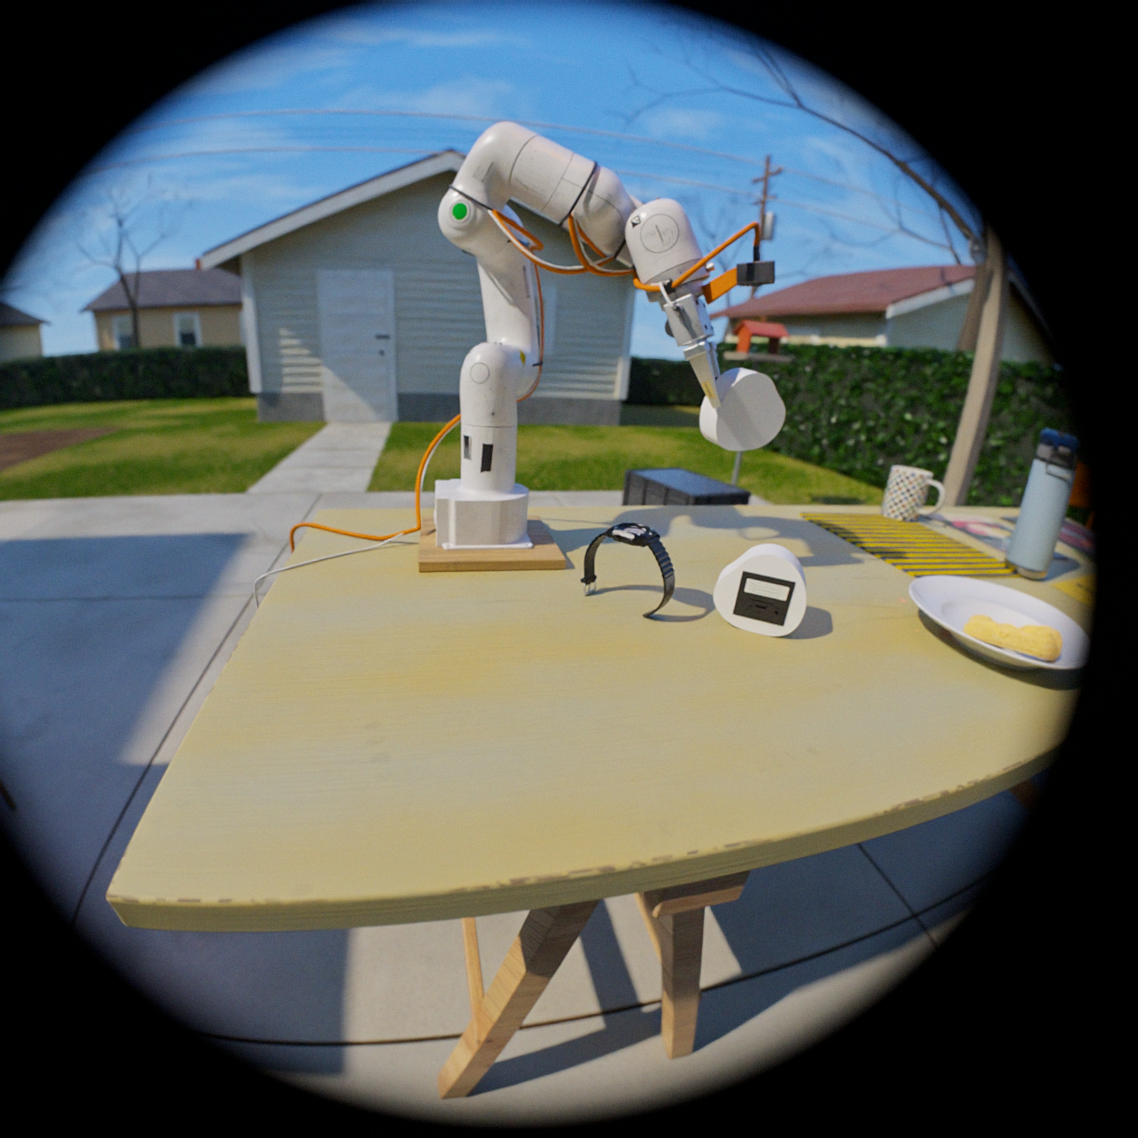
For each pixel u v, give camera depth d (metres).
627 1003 0.796
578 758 0.378
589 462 5.059
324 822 0.313
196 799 0.319
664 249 0.540
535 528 0.823
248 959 0.824
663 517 0.968
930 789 0.343
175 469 4.263
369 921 0.277
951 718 0.421
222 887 0.263
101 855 0.976
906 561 0.792
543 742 0.393
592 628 0.561
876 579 0.724
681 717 0.426
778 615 0.544
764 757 0.382
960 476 2.276
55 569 2.314
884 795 0.341
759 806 0.336
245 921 0.263
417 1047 0.715
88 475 4.065
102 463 4.475
